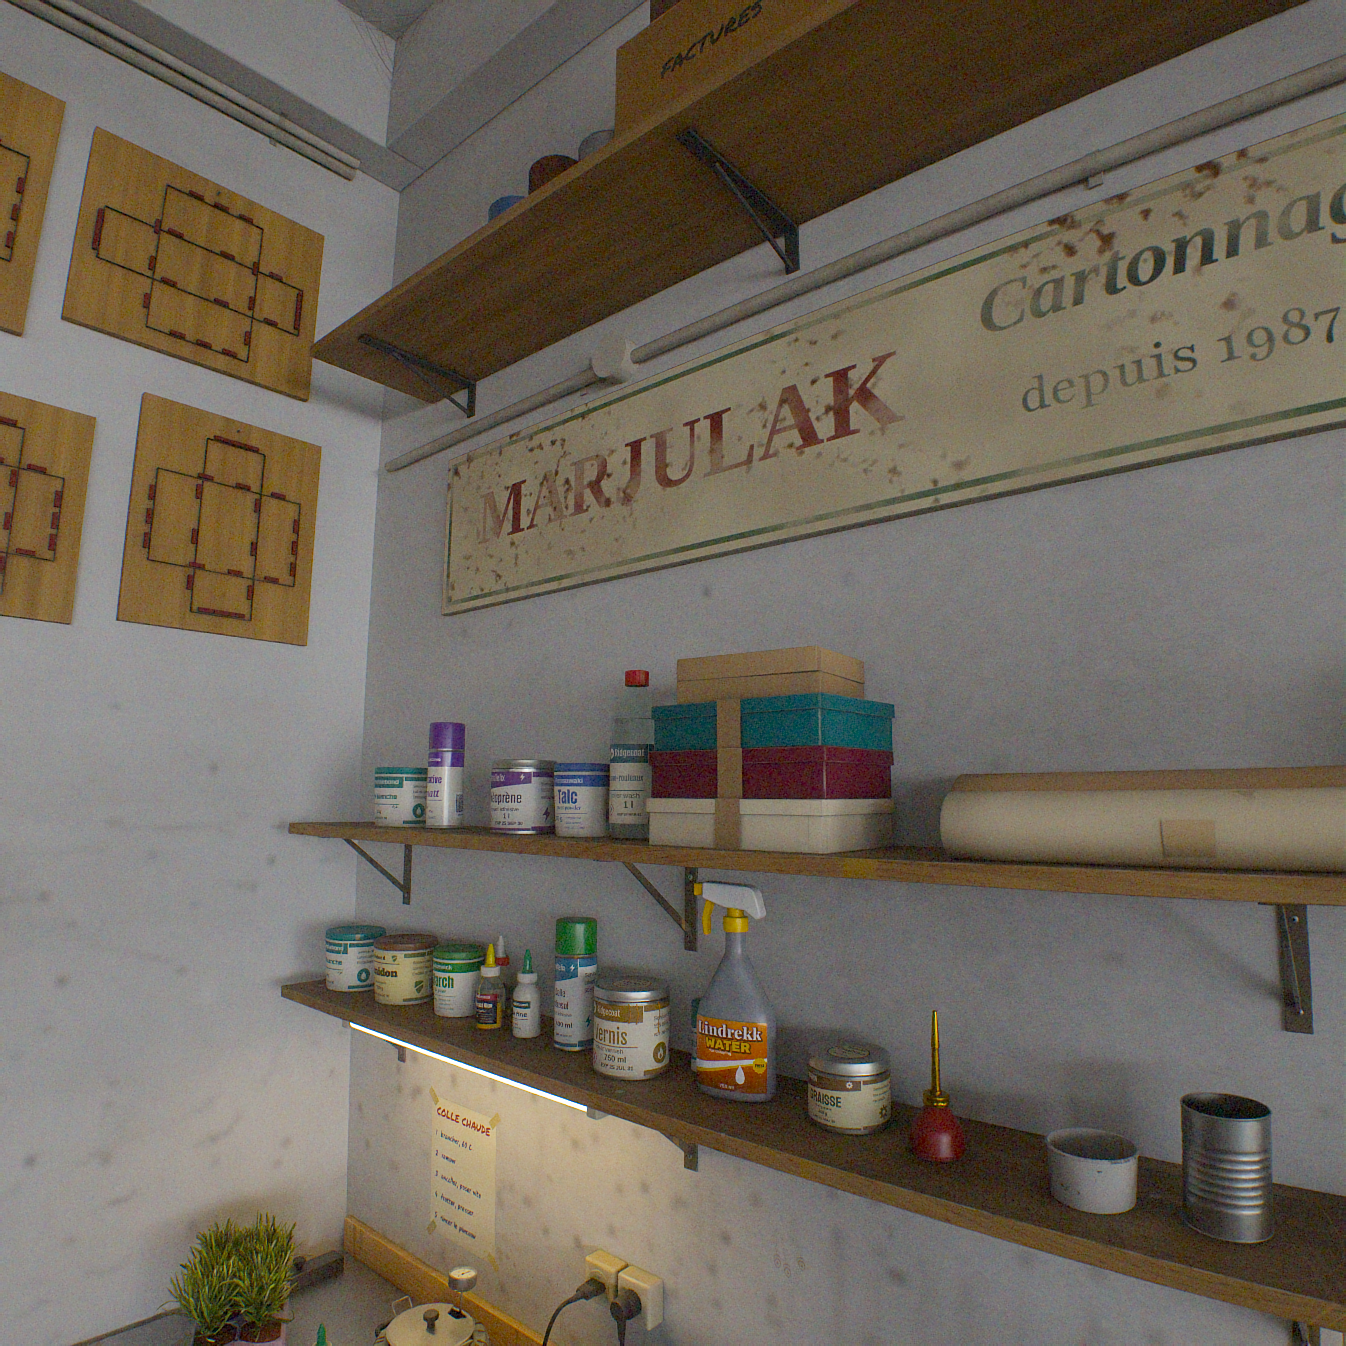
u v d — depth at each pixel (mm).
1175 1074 858
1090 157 994
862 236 1229
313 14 1873
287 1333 1469
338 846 1893
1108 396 964
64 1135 1431
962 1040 1008
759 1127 973
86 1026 1480
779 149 1143
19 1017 1402
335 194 2022
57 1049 1440
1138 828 731
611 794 1230
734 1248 1176
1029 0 898
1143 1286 848
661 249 1368
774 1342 1117
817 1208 1102
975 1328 952
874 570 1158
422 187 2092
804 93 1044
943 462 1090
